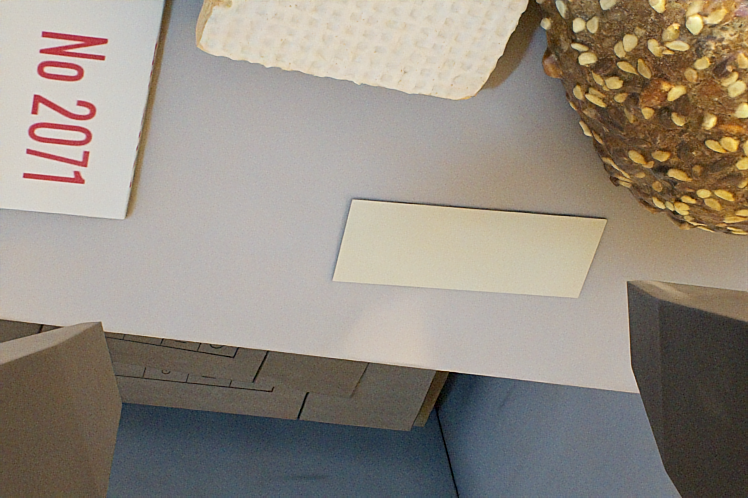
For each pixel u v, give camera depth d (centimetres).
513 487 116.9
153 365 118.3
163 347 117.2
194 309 31.6
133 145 28.5
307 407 123.6
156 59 27.7
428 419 138.8
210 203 29.9
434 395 130.1
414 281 31.5
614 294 32.3
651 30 24.8
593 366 33.6
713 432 10.4
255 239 30.6
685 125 26.0
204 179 29.5
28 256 30.3
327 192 30.0
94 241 30.2
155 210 29.9
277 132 29.0
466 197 30.3
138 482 121.2
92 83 27.6
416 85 26.9
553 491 108.8
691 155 26.4
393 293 31.8
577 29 25.8
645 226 31.2
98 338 12.5
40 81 27.5
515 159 29.9
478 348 33.0
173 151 29.0
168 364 118.4
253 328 32.1
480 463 125.7
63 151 28.5
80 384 11.7
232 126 28.8
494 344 33.0
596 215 30.9
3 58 27.1
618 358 33.5
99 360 12.4
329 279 31.4
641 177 28.0
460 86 27.0
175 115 28.5
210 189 29.7
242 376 119.9
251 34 26.0
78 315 31.4
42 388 10.8
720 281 32.4
